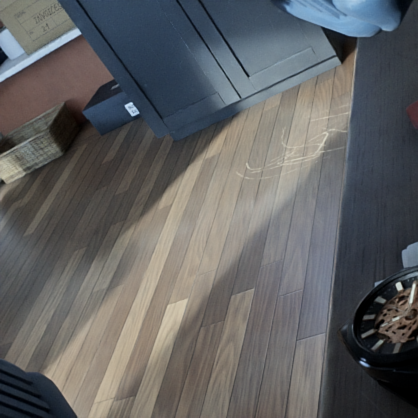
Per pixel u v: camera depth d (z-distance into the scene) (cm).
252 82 211.7
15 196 287.2
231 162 198.9
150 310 162.7
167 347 147.8
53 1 252.6
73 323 178.3
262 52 206.4
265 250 155.3
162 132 227.6
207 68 211.7
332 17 14.1
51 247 224.5
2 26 295.2
